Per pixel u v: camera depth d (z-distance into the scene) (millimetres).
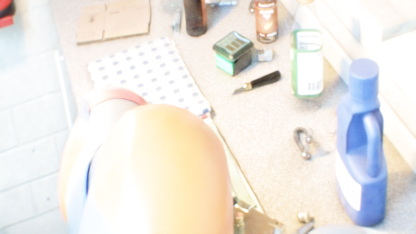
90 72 1798
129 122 579
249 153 1538
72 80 1807
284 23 1897
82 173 724
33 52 2209
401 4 1034
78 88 1778
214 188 558
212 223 552
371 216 1331
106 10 2034
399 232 1330
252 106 1654
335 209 1392
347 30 1645
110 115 859
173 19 1969
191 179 548
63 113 2341
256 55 1802
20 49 2188
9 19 1974
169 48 1838
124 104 886
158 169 544
